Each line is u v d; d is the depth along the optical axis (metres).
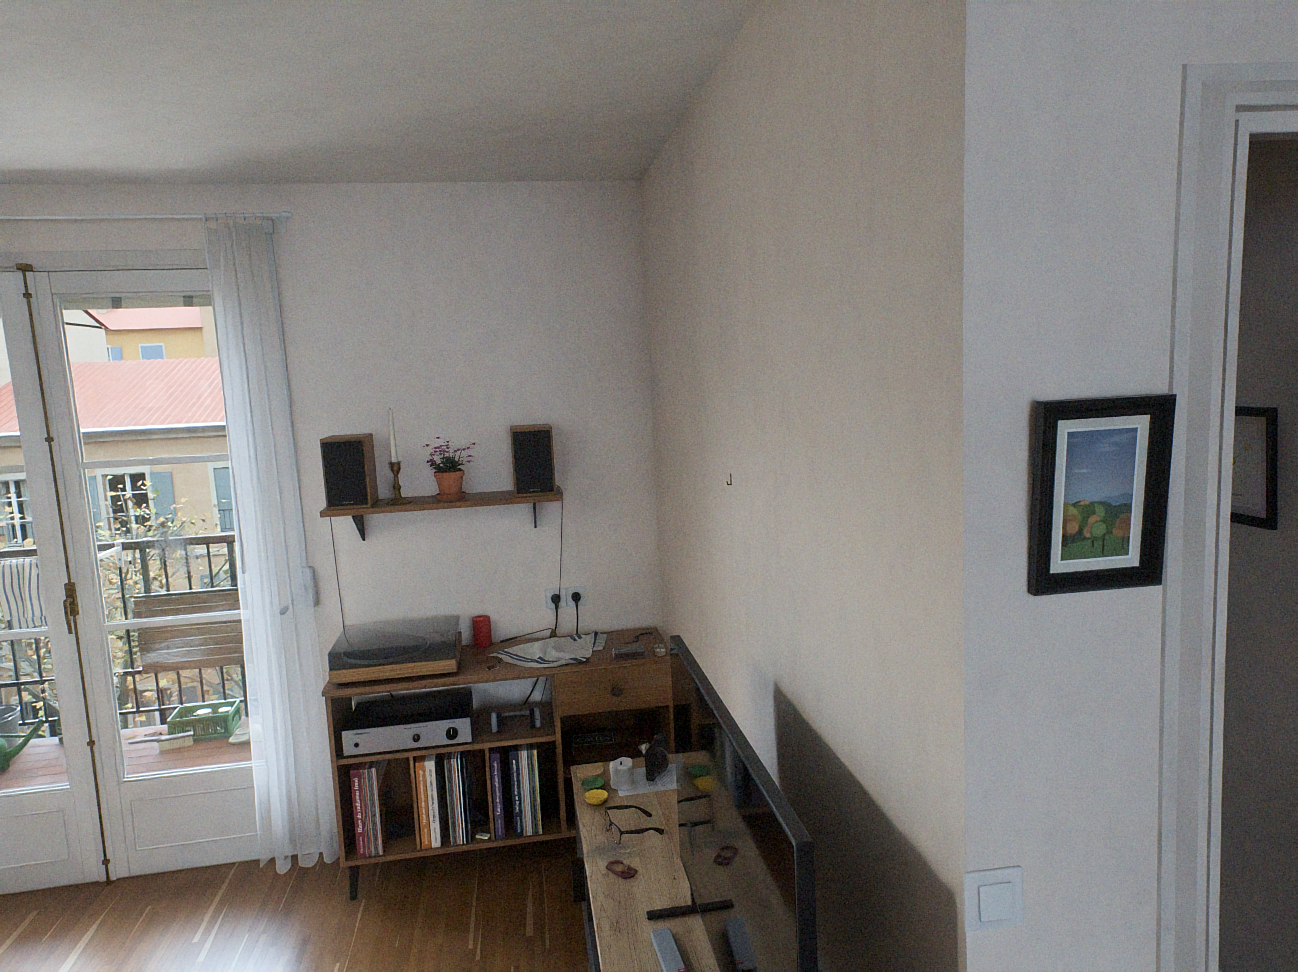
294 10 1.739
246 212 3.210
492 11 1.778
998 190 1.066
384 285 3.312
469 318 3.374
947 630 1.175
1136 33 1.067
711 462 2.517
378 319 3.324
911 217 1.197
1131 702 1.182
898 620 1.326
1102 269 1.099
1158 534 1.133
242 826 3.474
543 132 2.677
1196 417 1.129
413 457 3.407
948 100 1.083
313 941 2.982
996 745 1.160
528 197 3.352
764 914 1.393
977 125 1.052
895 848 1.401
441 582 3.483
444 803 3.420
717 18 1.867
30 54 1.926
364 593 3.443
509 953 2.863
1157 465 1.120
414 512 3.433
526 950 2.873
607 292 3.441
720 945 1.767
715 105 2.200
